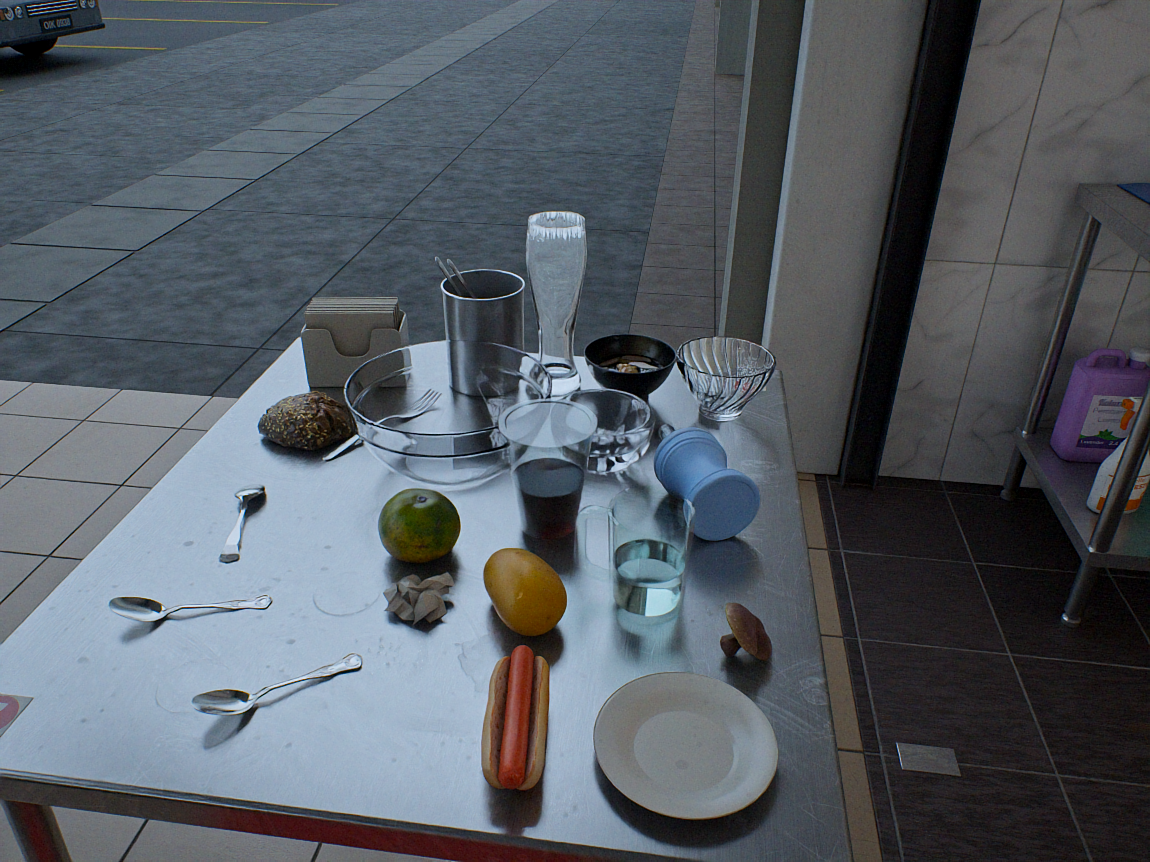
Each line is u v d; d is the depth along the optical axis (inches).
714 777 26.40
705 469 36.21
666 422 44.88
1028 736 65.35
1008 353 86.61
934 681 69.92
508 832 24.94
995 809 60.02
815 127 78.12
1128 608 77.56
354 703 28.92
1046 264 81.93
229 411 45.46
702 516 35.63
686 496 35.51
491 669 30.26
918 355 87.97
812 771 26.79
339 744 27.50
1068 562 82.87
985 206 80.17
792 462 41.76
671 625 32.19
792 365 89.49
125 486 92.41
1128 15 71.45
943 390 89.42
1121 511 69.33
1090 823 59.15
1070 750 64.28
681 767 26.69
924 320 86.13
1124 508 69.30
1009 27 73.00
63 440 100.04
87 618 32.24
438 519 34.06
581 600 33.31
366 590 33.69
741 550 35.98
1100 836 58.32
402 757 27.10
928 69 74.43
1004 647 73.22
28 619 32.16
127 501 89.97
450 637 31.56
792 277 85.04
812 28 74.35
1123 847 57.65
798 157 79.56
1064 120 75.83
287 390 47.48
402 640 31.41
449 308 45.17
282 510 38.08
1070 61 73.60
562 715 28.56
